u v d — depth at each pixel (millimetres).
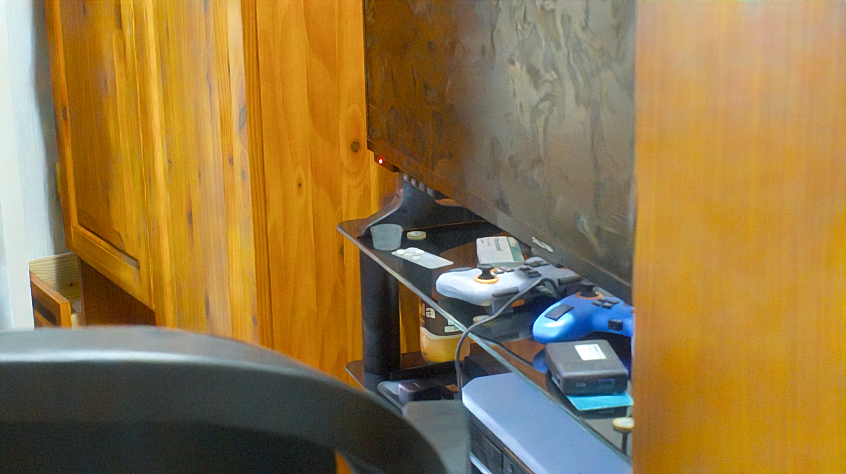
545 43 1581
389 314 2090
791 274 826
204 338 837
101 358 794
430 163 1920
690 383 913
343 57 2114
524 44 1628
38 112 3239
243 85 2059
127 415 802
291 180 2115
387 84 2031
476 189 1794
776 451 858
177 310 2400
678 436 930
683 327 910
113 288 2887
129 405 801
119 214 2563
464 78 1788
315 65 2096
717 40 847
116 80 2478
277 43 2062
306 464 887
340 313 2197
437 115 1880
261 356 831
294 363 840
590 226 1535
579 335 1623
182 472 870
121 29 2439
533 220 1658
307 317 2172
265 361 823
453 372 2085
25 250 2495
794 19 795
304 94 2097
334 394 831
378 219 2036
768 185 831
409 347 2266
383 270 2071
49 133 3260
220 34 2108
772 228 833
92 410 799
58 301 2902
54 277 3285
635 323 949
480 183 1781
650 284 931
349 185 2161
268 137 2085
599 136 1496
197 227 2278
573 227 1571
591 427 1426
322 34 2091
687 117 879
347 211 2168
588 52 1496
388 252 1970
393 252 1967
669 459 941
